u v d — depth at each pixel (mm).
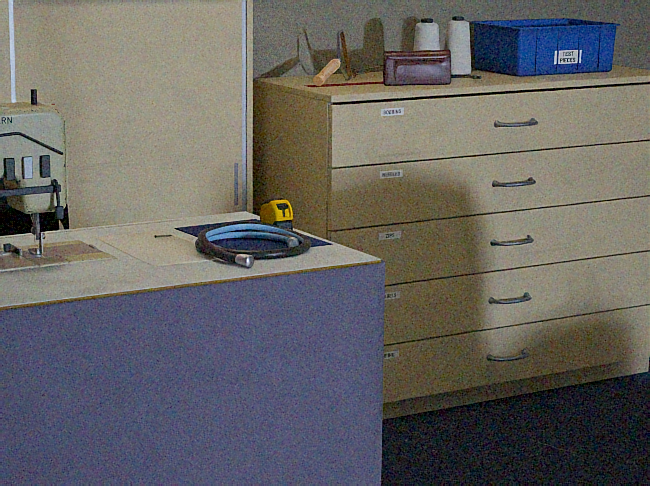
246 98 4601
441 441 4589
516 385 5008
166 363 2989
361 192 4529
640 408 4902
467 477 4309
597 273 5027
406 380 4726
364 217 4549
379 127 4520
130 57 4400
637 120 4997
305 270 3118
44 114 3094
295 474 3180
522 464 4411
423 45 4764
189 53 4487
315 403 3174
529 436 4639
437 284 4721
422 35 4762
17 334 2828
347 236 4532
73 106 4341
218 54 4533
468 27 4866
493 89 4697
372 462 3269
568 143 4875
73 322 2878
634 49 5535
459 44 4854
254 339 3076
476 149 4705
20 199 3116
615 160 4981
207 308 3011
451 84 4703
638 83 5175
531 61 4926
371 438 3257
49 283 2976
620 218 5034
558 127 4844
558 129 4846
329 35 4914
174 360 2996
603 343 5092
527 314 4914
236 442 3097
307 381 3155
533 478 4306
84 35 4321
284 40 4838
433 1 5083
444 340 4771
